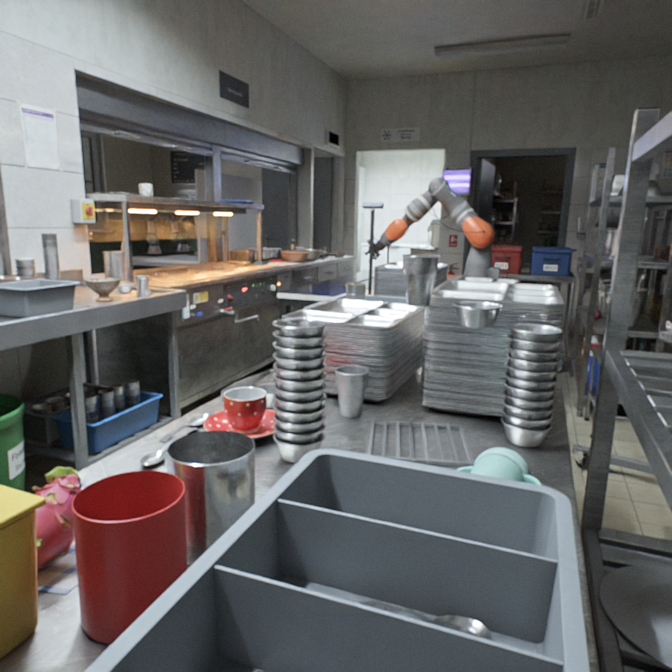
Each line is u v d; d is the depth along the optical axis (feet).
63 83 9.579
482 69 20.585
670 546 3.826
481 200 22.407
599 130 19.684
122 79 10.852
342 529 1.921
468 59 19.362
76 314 7.278
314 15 15.509
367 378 3.696
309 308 4.570
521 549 2.139
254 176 24.714
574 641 1.344
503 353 3.578
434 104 21.452
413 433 3.475
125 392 9.249
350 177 23.173
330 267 17.681
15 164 8.859
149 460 2.998
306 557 1.997
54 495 2.059
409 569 1.857
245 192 19.212
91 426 8.161
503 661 1.341
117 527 1.636
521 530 2.129
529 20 15.622
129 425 8.881
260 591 1.566
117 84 10.842
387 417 3.748
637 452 10.393
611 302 3.690
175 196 26.362
